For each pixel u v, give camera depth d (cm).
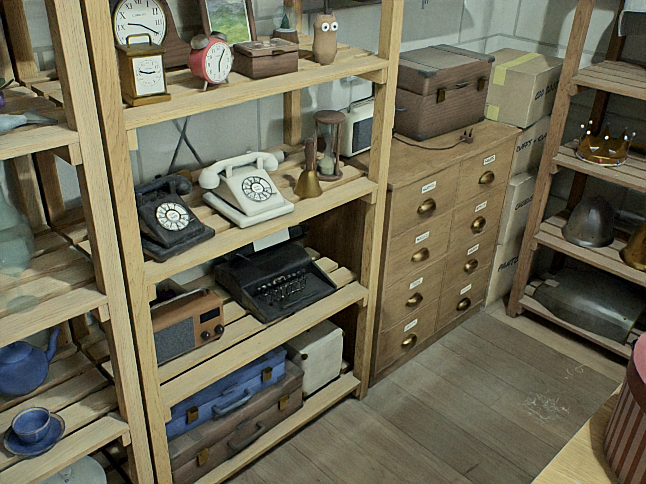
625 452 111.8
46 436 154.3
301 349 220.0
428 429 229.6
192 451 187.3
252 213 166.5
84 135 120.1
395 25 170.9
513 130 246.3
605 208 258.9
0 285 140.6
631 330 257.1
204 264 217.7
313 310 203.2
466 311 279.1
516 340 276.2
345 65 168.5
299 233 222.5
